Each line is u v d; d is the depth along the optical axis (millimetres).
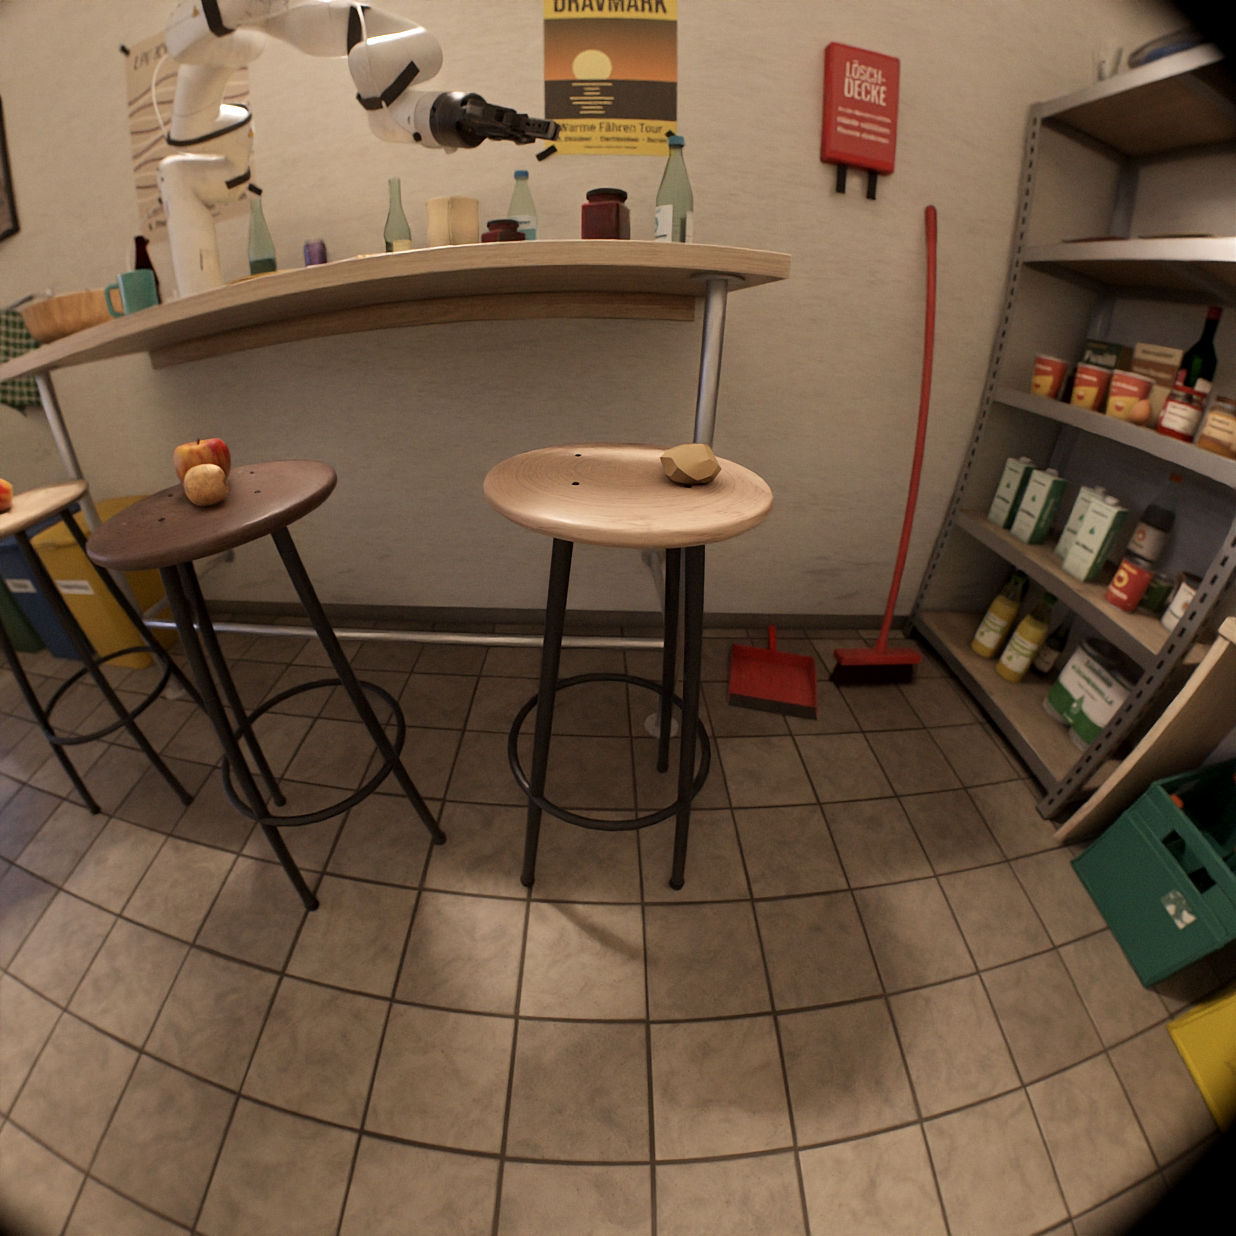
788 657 1286
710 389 692
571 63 699
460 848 844
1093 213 680
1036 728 885
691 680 553
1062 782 732
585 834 874
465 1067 513
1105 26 398
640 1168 393
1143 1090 283
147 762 954
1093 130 536
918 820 831
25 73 538
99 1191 251
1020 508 964
